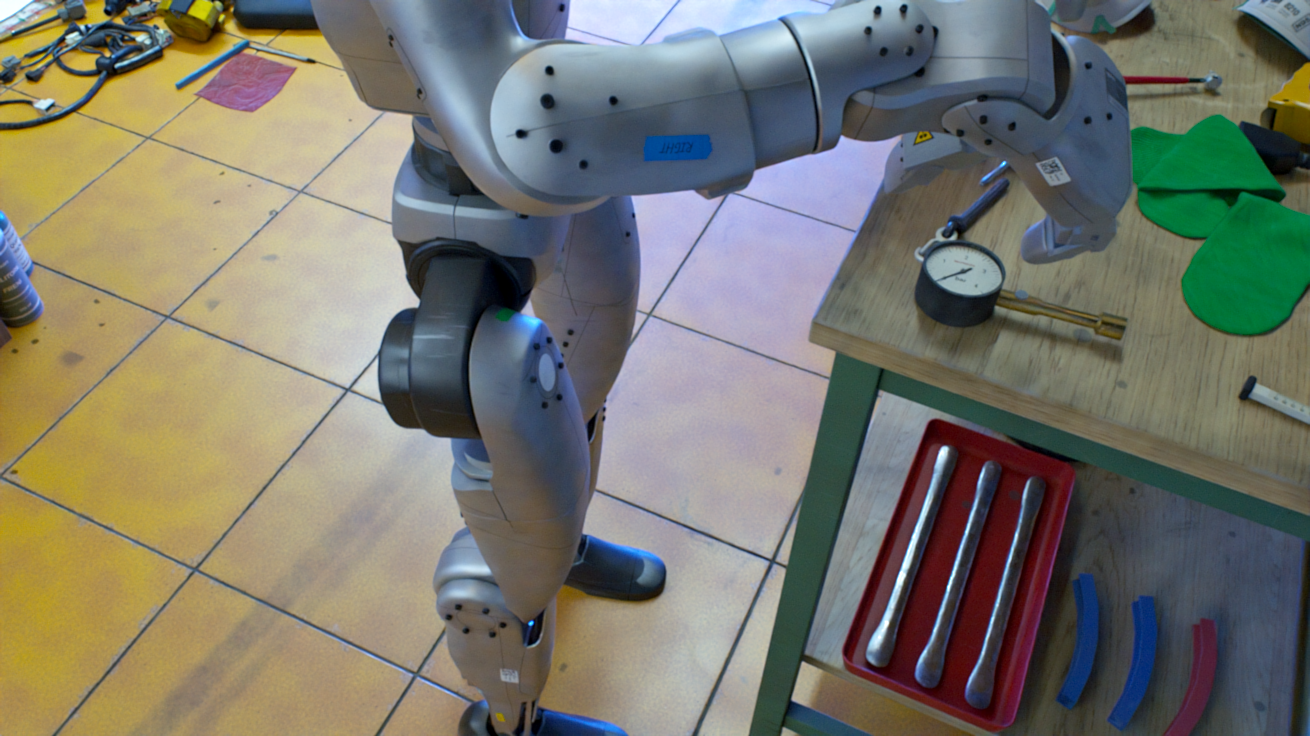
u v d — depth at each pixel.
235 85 2.103
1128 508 1.216
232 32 2.222
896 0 0.450
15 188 1.890
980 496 1.207
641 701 1.314
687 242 1.849
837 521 0.854
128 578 1.403
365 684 1.318
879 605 1.125
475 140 0.438
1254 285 0.730
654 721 1.298
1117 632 1.115
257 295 1.739
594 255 0.936
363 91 0.669
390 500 1.492
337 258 1.799
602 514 1.487
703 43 0.439
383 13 0.437
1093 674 1.084
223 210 1.868
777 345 1.700
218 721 1.283
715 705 1.313
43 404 1.583
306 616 1.375
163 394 1.602
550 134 0.428
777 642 1.027
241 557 1.427
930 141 0.549
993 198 0.777
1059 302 0.718
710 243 1.849
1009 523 1.196
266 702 1.300
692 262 1.817
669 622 1.383
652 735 1.287
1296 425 0.655
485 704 1.248
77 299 1.722
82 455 1.526
